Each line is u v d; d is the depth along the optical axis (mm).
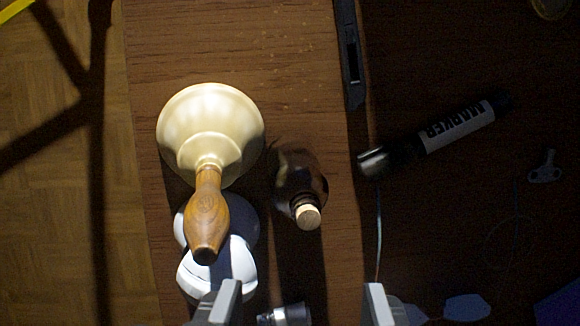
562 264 494
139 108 375
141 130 382
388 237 449
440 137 392
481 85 398
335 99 390
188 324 154
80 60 1075
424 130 398
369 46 376
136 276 1324
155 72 365
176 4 347
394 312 174
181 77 369
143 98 372
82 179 1192
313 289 463
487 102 391
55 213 1221
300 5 357
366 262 457
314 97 387
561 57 396
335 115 395
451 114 406
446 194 437
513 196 448
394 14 367
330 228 437
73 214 1228
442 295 486
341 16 355
